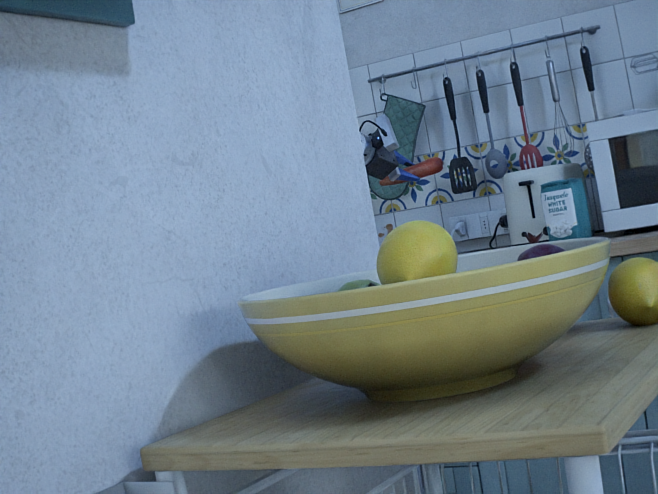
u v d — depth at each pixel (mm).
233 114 855
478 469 2233
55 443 623
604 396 566
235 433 654
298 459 594
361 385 657
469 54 2769
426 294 581
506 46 2674
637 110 2229
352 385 664
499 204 2768
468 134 2794
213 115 829
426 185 2870
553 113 2667
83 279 669
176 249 762
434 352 604
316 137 974
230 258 821
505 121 2737
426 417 601
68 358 646
